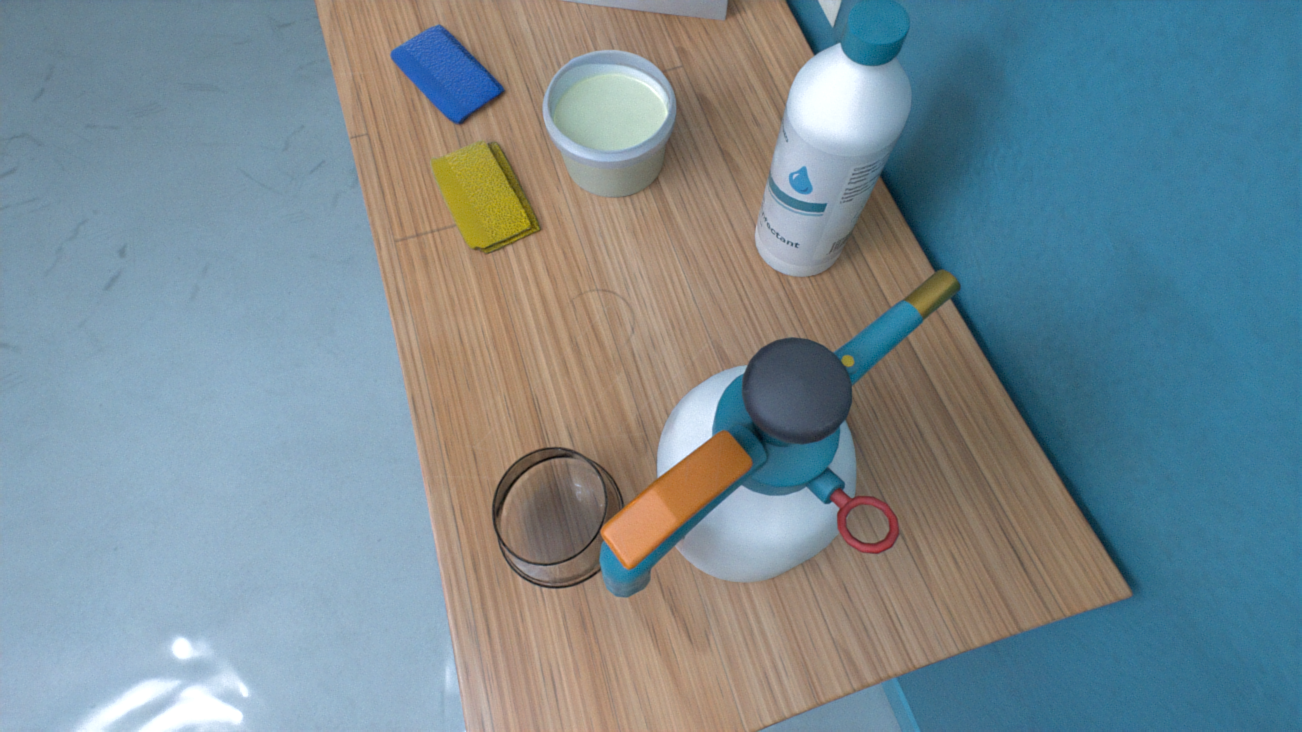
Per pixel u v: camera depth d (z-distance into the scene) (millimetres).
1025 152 515
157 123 1725
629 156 608
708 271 645
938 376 604
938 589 537
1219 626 496
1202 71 386
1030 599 535
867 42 422
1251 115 371
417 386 601
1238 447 435
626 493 564
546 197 678
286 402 1452
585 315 627
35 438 1429
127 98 1752
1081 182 476
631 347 614
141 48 1811
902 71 467
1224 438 441
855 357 362
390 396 1455
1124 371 492
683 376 603
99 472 1401
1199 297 425
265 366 1483
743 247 655
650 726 502
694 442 402
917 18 589
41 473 1402
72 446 1421
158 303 1540
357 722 1231
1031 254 540
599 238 659
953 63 561
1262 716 493
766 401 303
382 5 773
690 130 710
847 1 684
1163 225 431
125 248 1592
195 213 1629
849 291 636
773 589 536
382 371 1477
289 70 1794
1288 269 377
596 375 604
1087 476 562
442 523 556
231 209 1633
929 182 636
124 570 1332
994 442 581
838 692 510
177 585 1320
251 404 1451
